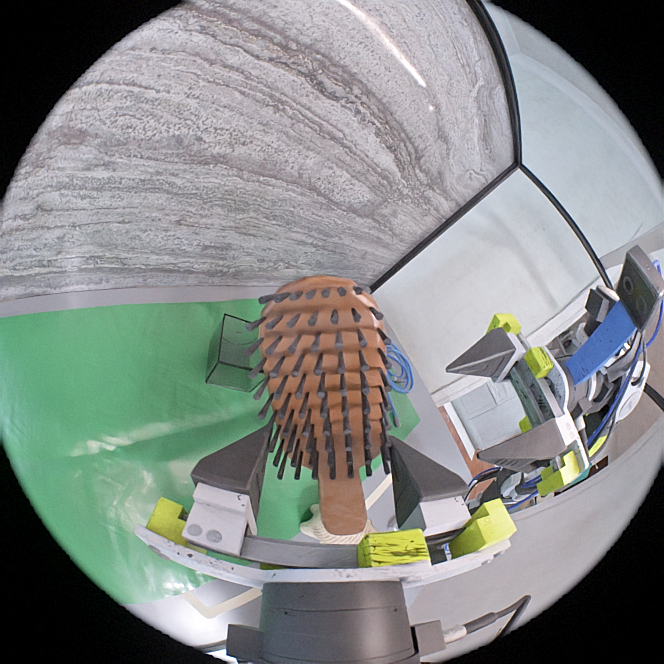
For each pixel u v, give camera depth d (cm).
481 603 26.9
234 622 9.0
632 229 31.0
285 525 26.0
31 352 11.4
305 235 44.4
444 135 32.7
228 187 26.7
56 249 13.9
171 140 16.2
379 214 49.0
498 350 15.4
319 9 7.3
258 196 30.9
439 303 95.2
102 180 13.7
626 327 7.3
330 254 54.7
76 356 18.4
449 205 57.9
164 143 15.9
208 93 13.6
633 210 27.3
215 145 20.2
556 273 62.6
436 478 9.2
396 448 12.4
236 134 20.3
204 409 29.6
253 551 5.6
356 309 12.3
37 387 10.8
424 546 5.5
